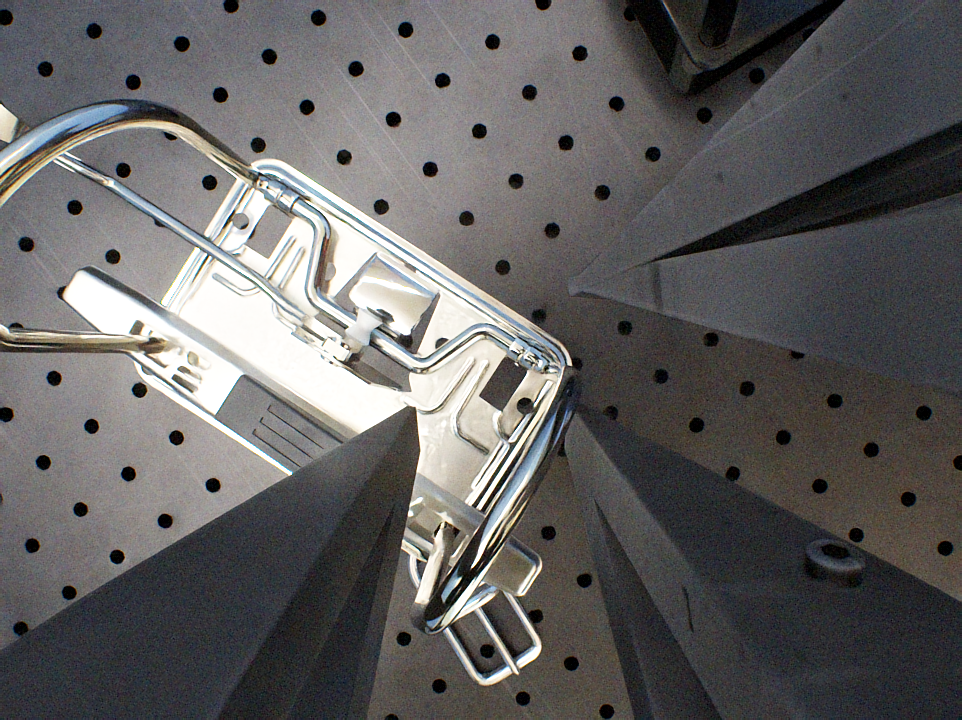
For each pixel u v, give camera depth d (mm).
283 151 249
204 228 251
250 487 255
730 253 67
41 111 251
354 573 69
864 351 57
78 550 258
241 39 248
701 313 71
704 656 52
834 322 59
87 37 249
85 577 258
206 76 249
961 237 50
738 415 250
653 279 76
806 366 249
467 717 257
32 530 258
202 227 251
